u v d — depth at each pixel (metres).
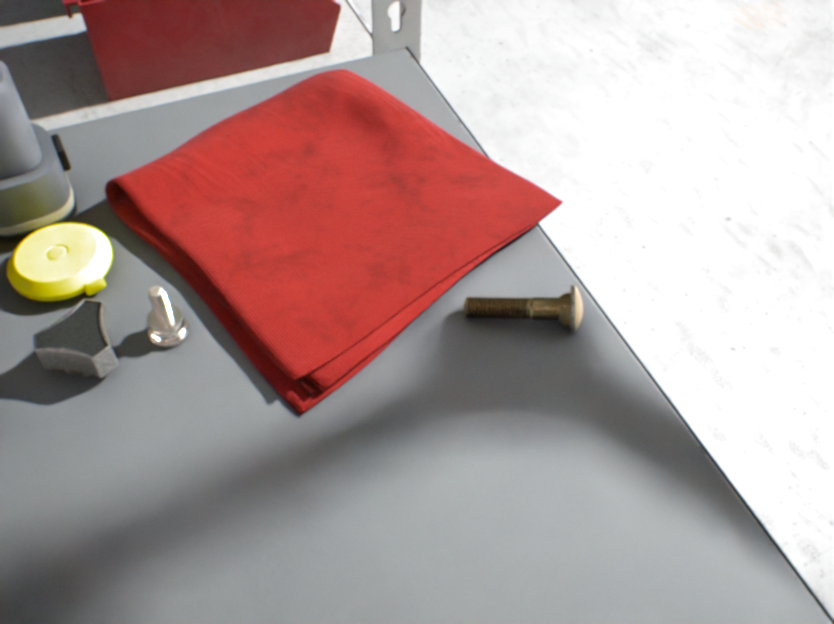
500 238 0.423
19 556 0.318
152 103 0.622
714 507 0.338
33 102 0.620
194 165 0.445
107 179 0.459
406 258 0.412
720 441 1.397
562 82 2.061
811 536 1.289
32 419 0.358
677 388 1.466
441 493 0.339
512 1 2.307
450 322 0.398
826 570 1.254
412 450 0.352
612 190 1.804
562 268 0.423
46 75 0.642
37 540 0.323
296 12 0.632
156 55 0.610
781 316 1.580
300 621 0.304
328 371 0.370
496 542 0.326
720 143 1.917
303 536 0.326
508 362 0.383
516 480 0.344
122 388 0.369
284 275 0.405
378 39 0.587
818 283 1.638
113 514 0.330
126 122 0.492
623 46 2.172
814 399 1.457
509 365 0.382
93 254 0.404
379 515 0.332
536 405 0.368
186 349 0.384
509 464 0.349
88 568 0.316
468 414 0.364
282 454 0.349
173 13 0.593
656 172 1.846
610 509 0.336
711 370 1.493
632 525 0.332
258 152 0.461
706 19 2.267
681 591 0.315
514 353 0.387
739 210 1.771
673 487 0.343
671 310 1.584
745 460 1.375
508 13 2.266
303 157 0.465
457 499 0.338
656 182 1.824
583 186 1.810
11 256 0.406
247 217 0.432
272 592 0.311
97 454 0.348
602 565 0.321
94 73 0.645
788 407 1.445
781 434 1.409
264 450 0.351
